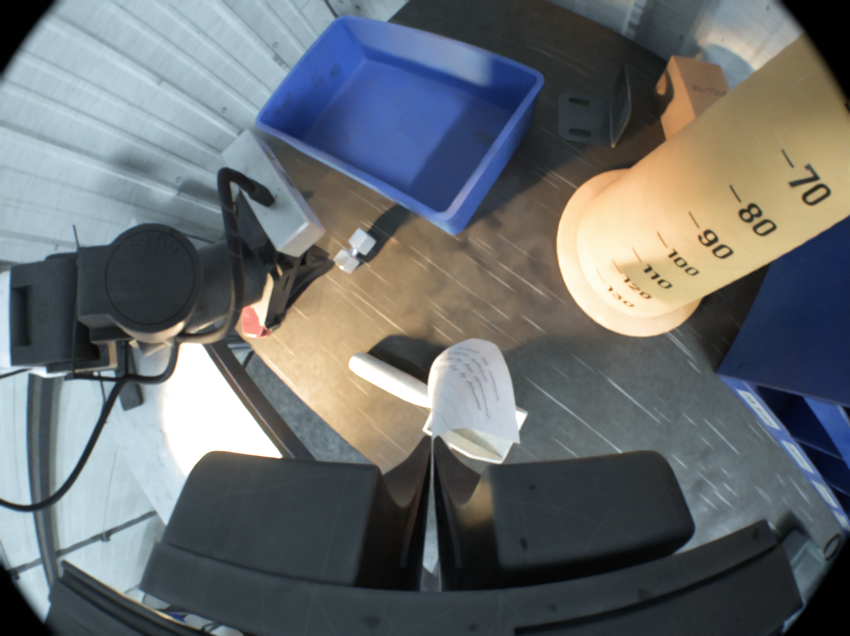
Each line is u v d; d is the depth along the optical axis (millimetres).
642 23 286
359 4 635
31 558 625
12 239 401
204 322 224
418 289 370
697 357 293
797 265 212
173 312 146
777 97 61
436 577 379
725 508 270
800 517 228
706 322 291
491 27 353
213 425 406
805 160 61
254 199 169
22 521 575
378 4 604
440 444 118
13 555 523
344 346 389
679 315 291
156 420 441
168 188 743
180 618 1070
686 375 296
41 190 430
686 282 185
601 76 319
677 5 227
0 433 465
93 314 118
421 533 83
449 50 292
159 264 143
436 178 363
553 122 336
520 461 338
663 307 248
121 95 479
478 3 358
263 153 187
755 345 238
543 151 339
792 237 92
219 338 173
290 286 273
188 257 153
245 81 732
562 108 330
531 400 338
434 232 367
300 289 329
